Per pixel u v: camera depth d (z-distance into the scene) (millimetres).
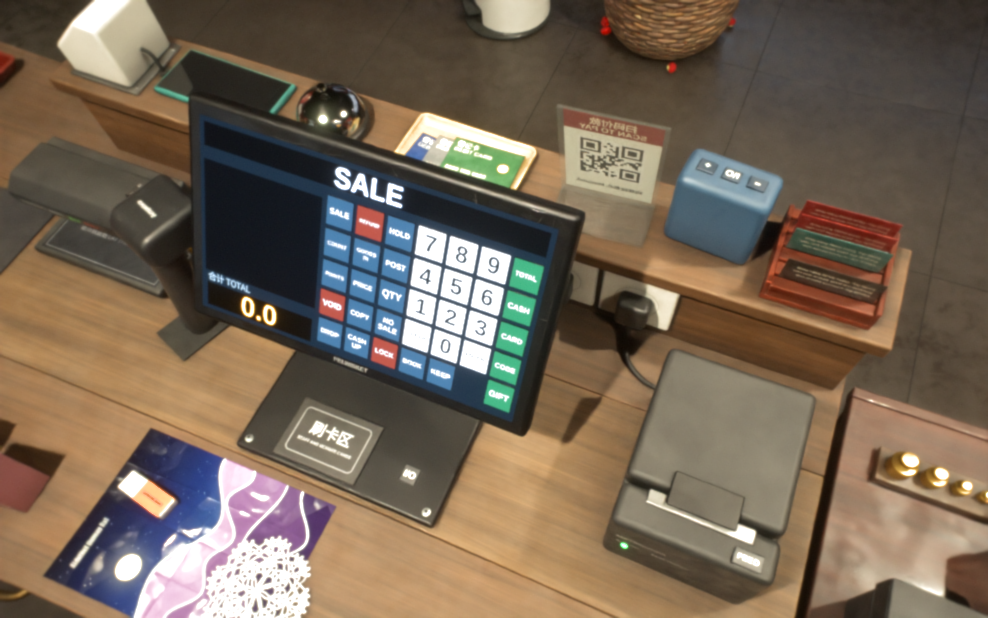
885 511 775
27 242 941
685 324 804
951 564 748
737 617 692
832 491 788
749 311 716
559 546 730
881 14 2396
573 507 748
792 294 688
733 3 2172
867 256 673
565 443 782
